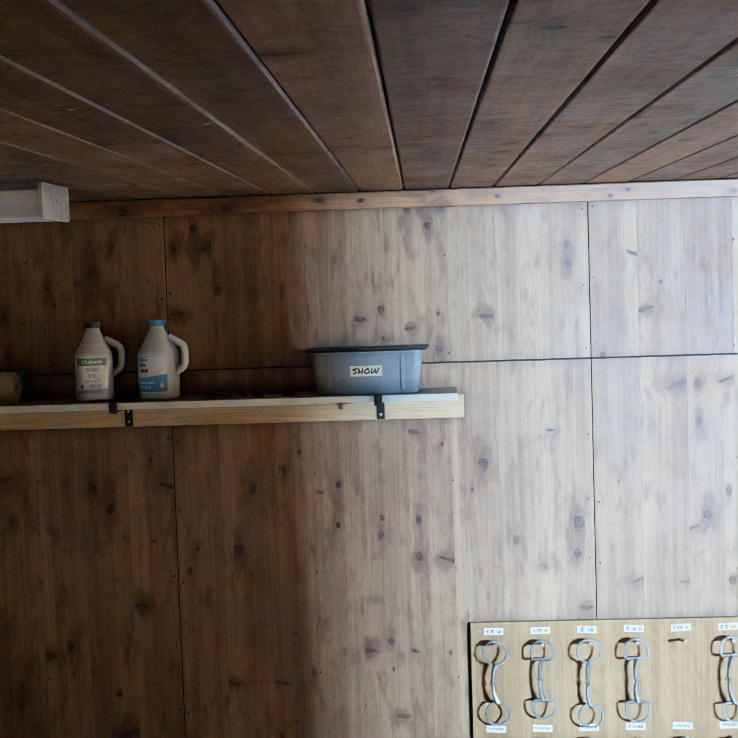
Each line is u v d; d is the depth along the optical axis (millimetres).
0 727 4153
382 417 4016
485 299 4005
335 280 4021
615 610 4051
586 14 1294
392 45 1434
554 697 4056
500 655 4054
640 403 4007
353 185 3721
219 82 1665
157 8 1196
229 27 1305
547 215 3982
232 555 4088
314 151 2643
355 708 4104
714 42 1486
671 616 4045
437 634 4078
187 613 4105
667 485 4020
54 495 4098
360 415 4024
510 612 4064
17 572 4119
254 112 1982
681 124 2359
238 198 3998
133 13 1215
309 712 4110
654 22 1348
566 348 4005
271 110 1963
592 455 4023
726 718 3994
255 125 2155
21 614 4127
